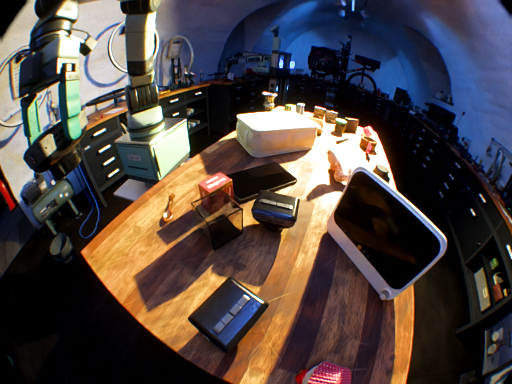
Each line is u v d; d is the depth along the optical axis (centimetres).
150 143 53.7
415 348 67.5
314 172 63.0
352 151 81.0
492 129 100.0
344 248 38.3
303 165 66.0
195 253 35.8
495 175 89.6
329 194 54.2
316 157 71.8
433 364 51.5
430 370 48.7
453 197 138.7
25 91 5.8
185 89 196.7
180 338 22.4
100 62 117.0
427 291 101.0
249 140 65.2
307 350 22.7
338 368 16.3
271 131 63.1
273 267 35.0
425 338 70.8
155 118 56.6
